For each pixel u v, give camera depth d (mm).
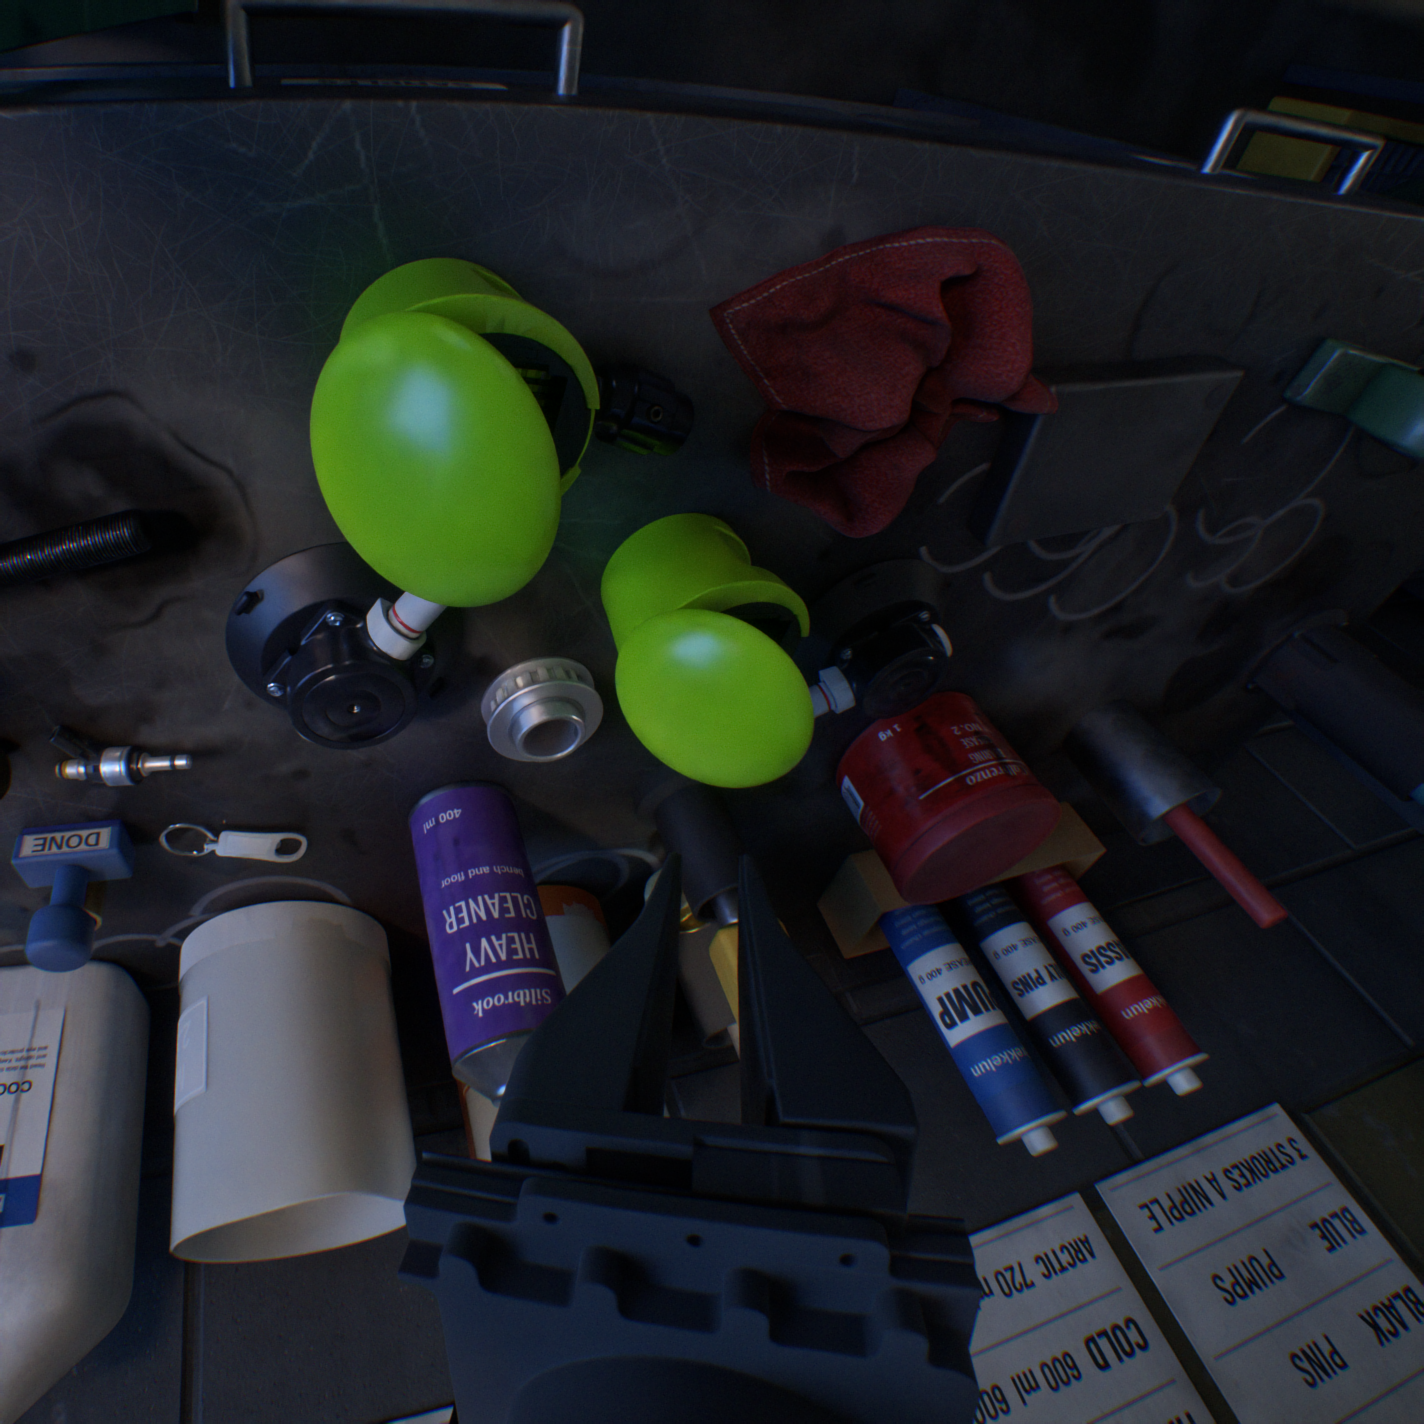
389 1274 528
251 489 318
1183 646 585
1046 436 365
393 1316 508
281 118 233
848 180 284
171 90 238
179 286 260
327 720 348
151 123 225
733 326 315
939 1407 86
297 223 256
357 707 351
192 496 313
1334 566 565
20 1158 416
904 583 428
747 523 389
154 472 302
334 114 236
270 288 268
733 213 285
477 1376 106
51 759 390
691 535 358
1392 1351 489
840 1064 117
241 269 261
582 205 272
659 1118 111
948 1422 87
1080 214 312
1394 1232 556
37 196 230
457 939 401
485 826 450
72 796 411
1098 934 635
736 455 360
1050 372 358
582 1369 98
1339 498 503
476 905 411
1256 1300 517
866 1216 95
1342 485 493
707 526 366
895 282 303
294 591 341
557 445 263
